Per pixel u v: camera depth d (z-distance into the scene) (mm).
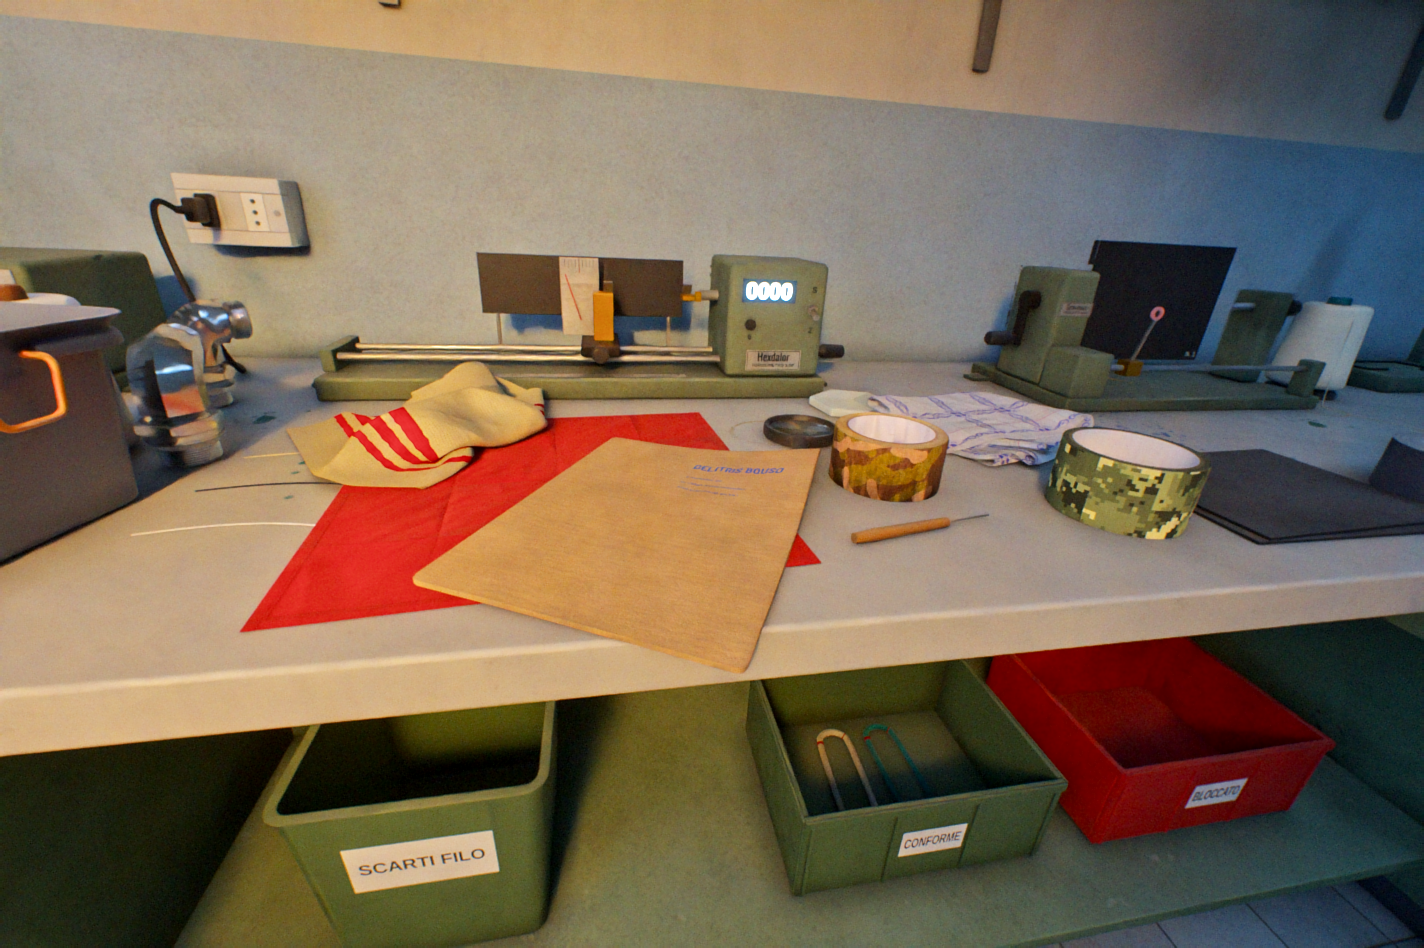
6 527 354
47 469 374
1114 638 395
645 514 446
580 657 319
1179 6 903
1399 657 1036
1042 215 996
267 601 335
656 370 780
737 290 719
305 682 293
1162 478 440
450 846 666
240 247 802
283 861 846
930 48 862
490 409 569
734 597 354
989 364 962
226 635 309
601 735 1079
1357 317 877
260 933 762
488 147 809
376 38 740
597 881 842
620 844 893
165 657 292
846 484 517
